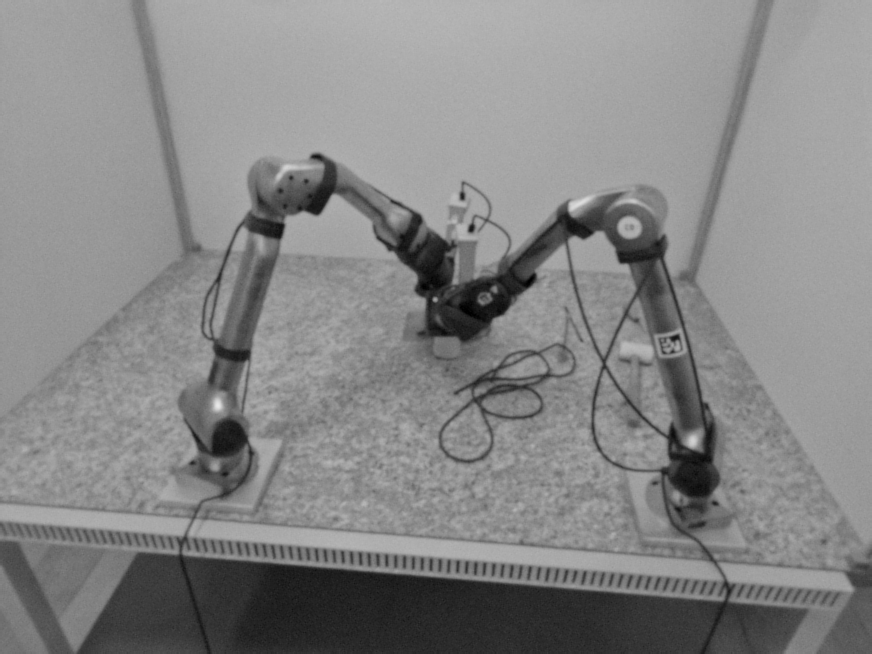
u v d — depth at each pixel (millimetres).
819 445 979
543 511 893
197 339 1270
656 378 1194
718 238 1443
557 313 1409
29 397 1089
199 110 1468
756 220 1251
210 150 1518
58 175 1138
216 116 1472
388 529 857
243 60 1401
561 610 1380
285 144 1495
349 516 875
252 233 796
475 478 947
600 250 1576
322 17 1341
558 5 1293
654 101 1378
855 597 1695
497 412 1089
